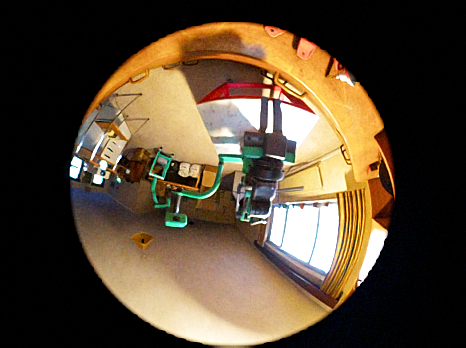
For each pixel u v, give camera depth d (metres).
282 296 0.366
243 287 0.690
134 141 0.961
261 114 0.082
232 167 2.088
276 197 2.081
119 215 1.112
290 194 1.527
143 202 2.646
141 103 0.318
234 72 0.262
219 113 0.225
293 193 1.444
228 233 3.566
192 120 0.782
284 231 1.566
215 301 0.381
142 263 0.481
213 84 0.369
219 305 0.322
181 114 0.667
